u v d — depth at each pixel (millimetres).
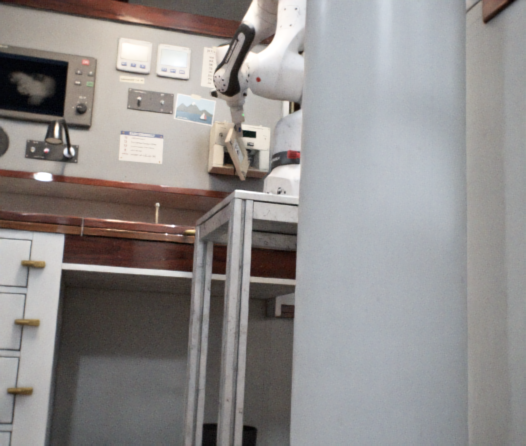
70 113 2414
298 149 1623
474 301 763
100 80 2481
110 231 1910
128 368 2443
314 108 704
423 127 660
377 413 611
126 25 2537
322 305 653
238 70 2098
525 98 705
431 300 634
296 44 1680
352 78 675
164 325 2497
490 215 747
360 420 613
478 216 770
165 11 2562
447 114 676
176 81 2550
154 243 1939
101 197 2604
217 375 2516
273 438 2529
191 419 1661
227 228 1544
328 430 626
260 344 2573
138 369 2451
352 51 681
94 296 2454
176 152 2508
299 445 653
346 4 693
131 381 2439
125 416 2415
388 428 608
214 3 2783
